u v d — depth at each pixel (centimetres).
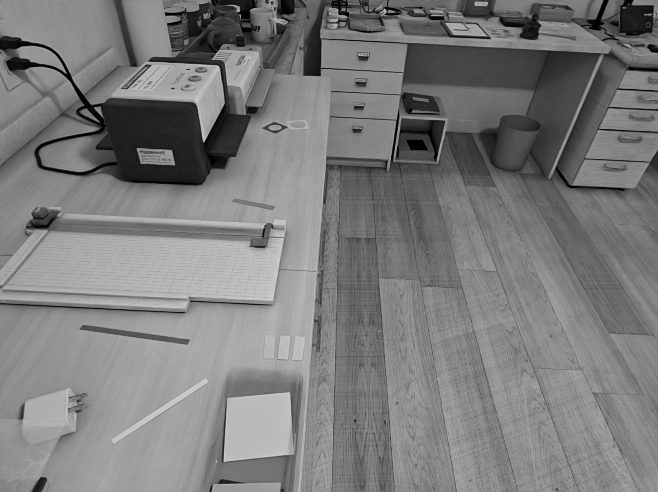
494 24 233.4
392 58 217.4
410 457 133.6
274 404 47.7
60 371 50.1
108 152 87.8
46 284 58.5
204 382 49.7
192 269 61.8
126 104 70.5
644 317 181.1
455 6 254.8
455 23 227.7
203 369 51.1
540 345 167.9
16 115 88.6
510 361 161.8
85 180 79.8
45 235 66.0
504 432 140.9
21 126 87.2
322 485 126.5
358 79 224.5
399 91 228.0
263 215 74.1
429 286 189.5
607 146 233.4
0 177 79.4
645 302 187.7
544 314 180.0
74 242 65.1
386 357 160.8
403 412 144.6
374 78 224.1
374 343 165.3
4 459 42.6
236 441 44.4
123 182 79.9
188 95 73.7
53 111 96.8
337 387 150.6
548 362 162.1
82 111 101.4
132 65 136.5
